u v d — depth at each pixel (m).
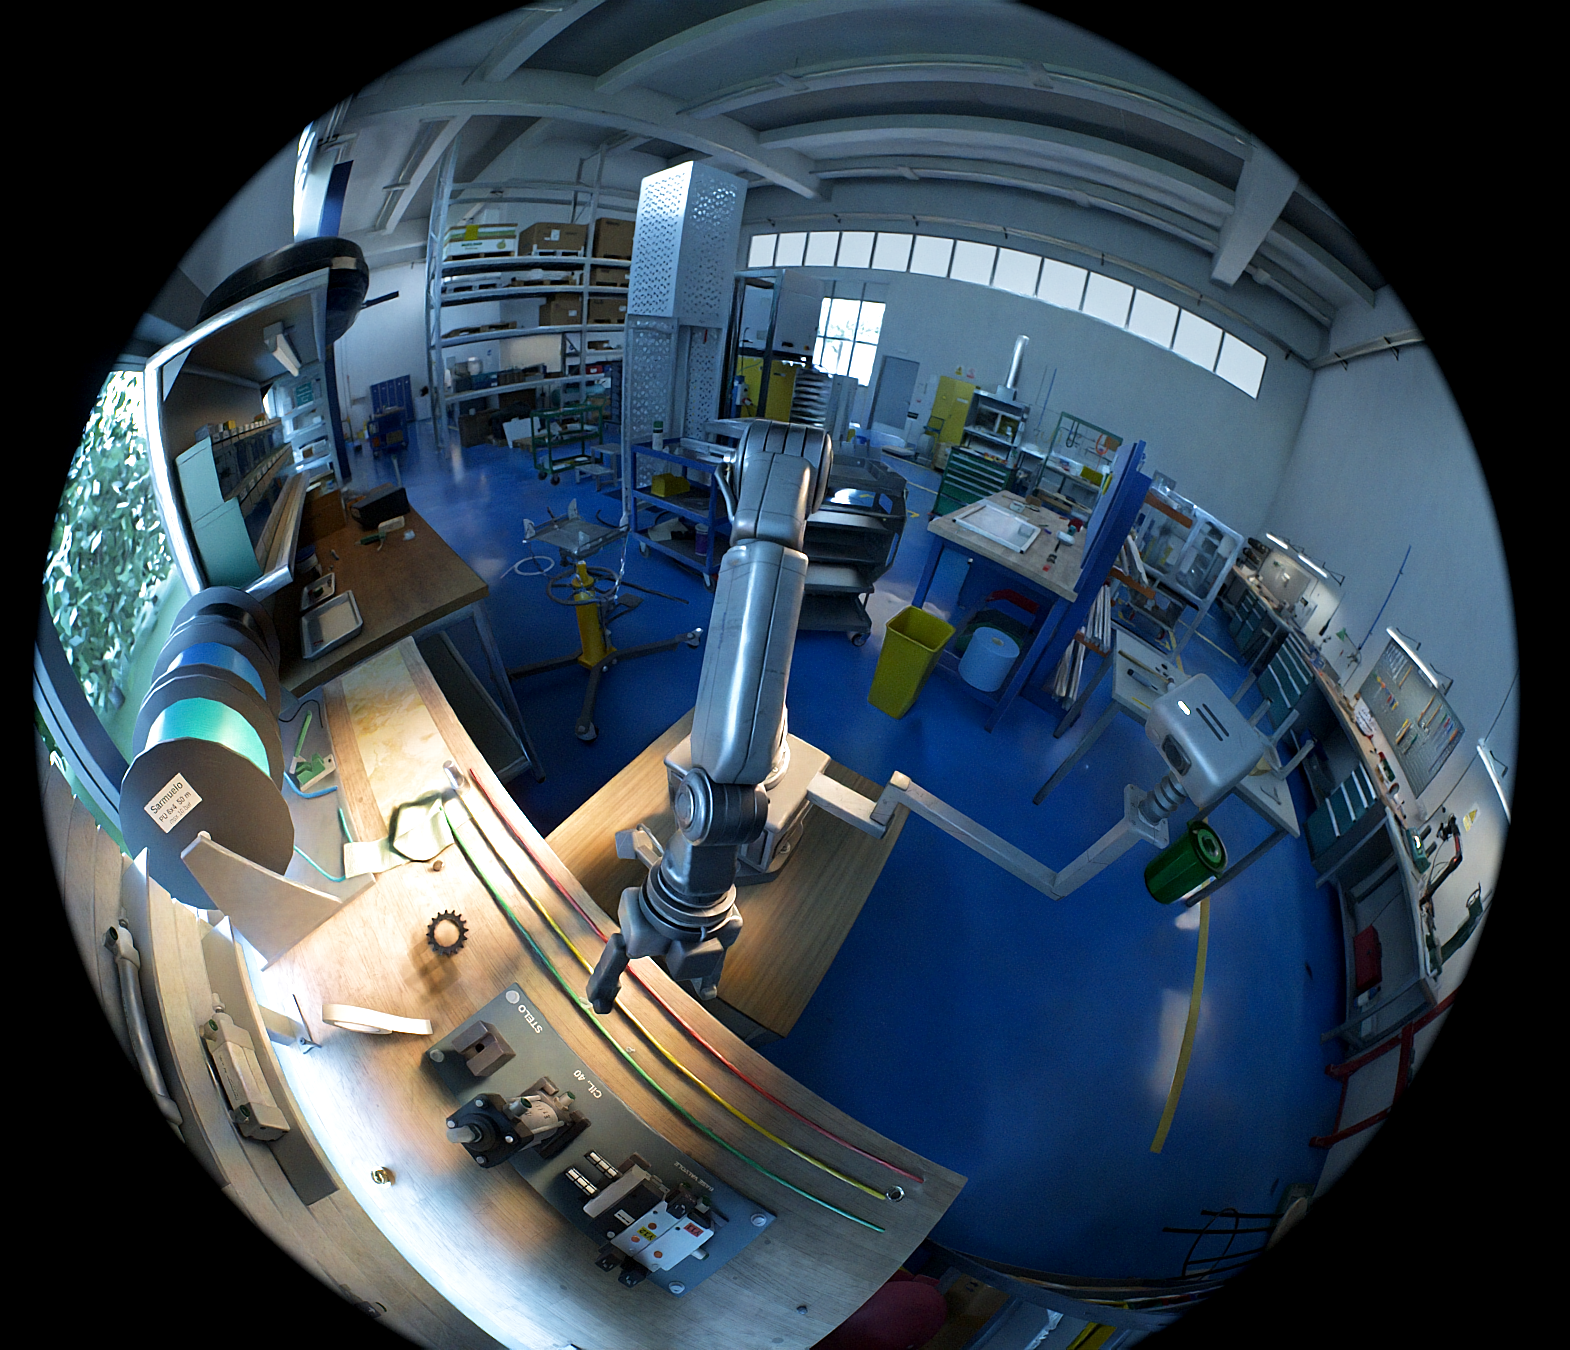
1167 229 2.623
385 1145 0.191
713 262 2.559
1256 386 3.745
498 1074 0.322
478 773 0.630
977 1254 0.489
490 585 2.636
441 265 3.139
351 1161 0.142
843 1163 0.314
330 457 2.243
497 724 1.607
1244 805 2.014
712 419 3.781
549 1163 0.258
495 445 5.950
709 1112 0.352
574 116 2.135
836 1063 1.041
